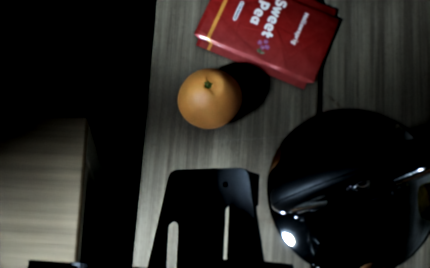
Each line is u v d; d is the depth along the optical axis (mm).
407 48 752
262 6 779
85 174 870
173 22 792
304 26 767
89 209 1056
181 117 763
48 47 1715
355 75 751
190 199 426
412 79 742
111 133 1642
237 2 784
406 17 760
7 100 1693
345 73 753
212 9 786
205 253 416
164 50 785
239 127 753
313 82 752
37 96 1687
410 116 733
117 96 1662
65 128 853
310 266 707
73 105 1670
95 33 1709
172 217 430
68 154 845
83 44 1706
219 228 414
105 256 1336
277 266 434
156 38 790
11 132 860
